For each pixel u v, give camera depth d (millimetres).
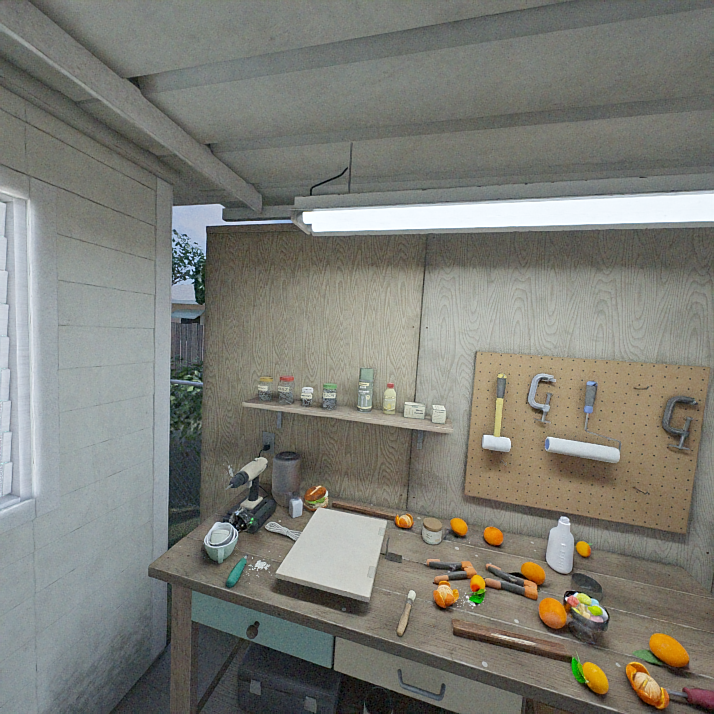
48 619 1067
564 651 798
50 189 976
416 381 1407
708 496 1146
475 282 1308
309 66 784
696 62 692
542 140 992
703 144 956
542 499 1267
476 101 851
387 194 857
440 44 703
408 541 1224
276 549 1136
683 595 1034
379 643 829
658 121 875
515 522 1323
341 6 629
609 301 1190
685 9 591
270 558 1090
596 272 1195
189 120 1021
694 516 1161
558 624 861
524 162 1118
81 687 1196
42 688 1068
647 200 704
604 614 841
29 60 823
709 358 1122
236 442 1659
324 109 925
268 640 952
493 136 990
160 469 1466
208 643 1624
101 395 1182
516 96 824
